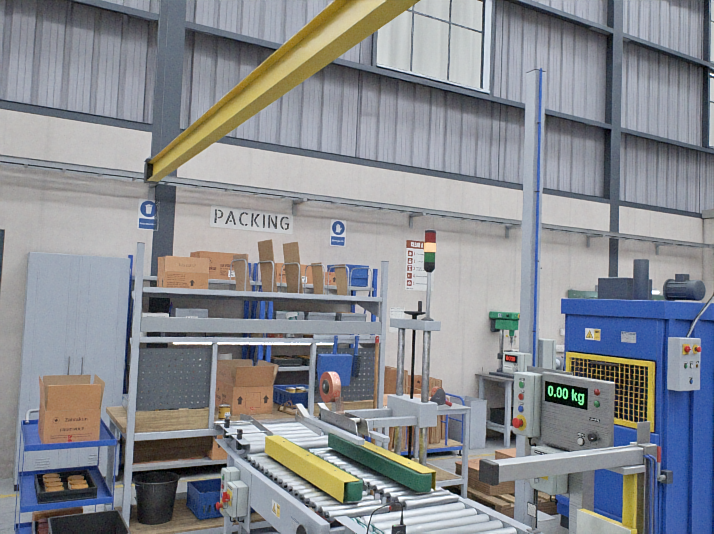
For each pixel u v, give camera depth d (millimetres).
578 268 8906
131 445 3763
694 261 10162
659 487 4170
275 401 4840
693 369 4175
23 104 5809
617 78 9387
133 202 6063
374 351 4607
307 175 6943
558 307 8703
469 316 7964
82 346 5403
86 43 6088
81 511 3968
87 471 3894
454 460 6780
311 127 7203
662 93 10201
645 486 2046
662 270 9777
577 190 9219
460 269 7914
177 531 3879
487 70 8347
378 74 7623
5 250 5541
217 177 6461
